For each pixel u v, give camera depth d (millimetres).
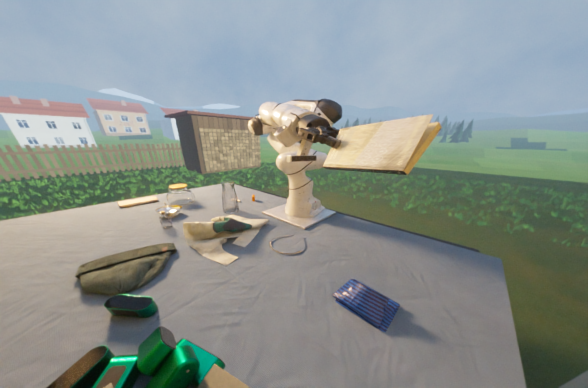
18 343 354
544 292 1290
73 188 3733
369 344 359
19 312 417
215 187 1482
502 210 2800
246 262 592
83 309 425
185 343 330
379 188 3984
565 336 1000
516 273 1472
